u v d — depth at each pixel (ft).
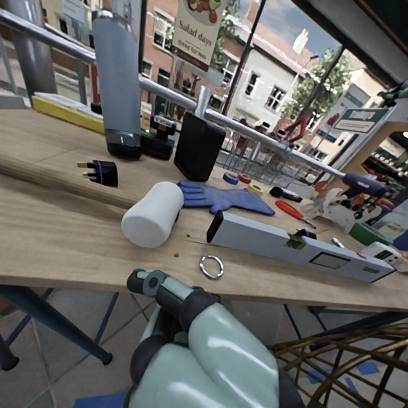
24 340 1.757
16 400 1.457
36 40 1.504
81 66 6.399
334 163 11.215
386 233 2.949
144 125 8.244
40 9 1.448
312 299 0.706
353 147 10.292
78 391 1.621
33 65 1.580
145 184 0.978
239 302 3.165
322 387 0.860
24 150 0.798
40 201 0.585
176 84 8.552
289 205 1.778
